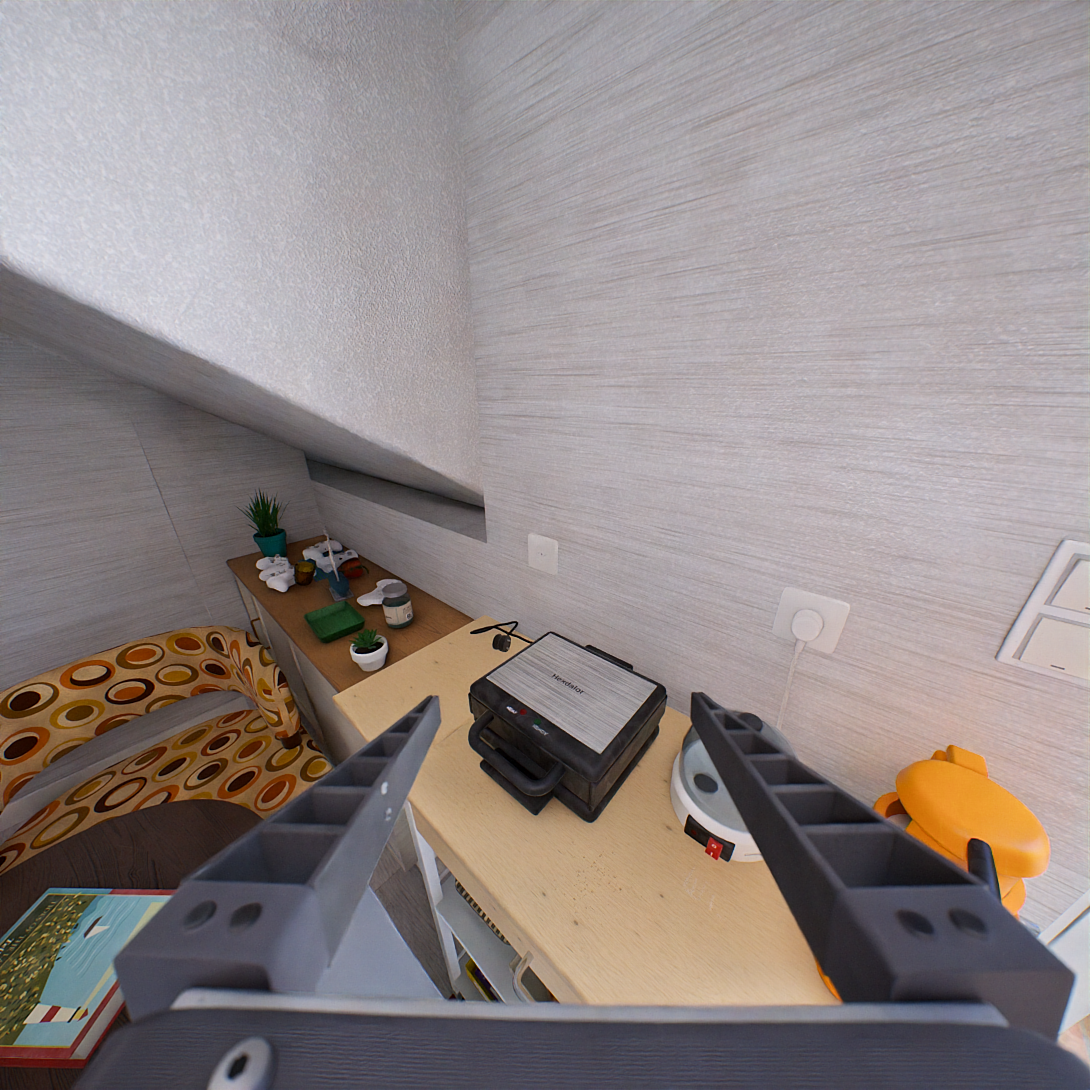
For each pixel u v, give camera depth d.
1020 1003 0.052
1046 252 0.332
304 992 0.063
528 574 0.952
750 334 0.502
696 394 0.570
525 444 0.826
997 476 0.395
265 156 0.504
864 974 0.057
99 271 0.426
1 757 0.892
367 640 0.949
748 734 0.110
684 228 0.512
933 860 0.068
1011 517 0.397
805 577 0.549
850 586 0.515
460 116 0.680
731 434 0.556
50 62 0.364
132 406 1.264
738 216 0.470
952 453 0.412
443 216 0.708
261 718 1.243
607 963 0.391
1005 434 0.382
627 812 0.539
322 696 1.196
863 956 0.057
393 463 0.966
